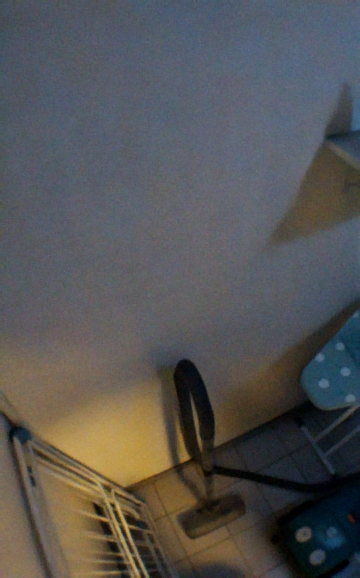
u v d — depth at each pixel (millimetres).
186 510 1605
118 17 431
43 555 693
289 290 1062
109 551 1399
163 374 1074
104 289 755
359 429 1614
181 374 966
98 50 451
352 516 1354
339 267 1101
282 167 737
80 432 1105
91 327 813
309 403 1874
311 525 1348
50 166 536
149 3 433
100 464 1331
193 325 973
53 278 679
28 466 831
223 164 672
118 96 508
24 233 591
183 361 953
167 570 1438
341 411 1886
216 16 479
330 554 1274
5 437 819
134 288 790
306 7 517
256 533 1532
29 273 648
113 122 533
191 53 506
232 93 579
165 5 443
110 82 489
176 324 939
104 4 412
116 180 602
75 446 1154
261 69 568
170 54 495
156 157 605
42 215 585
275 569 1429
